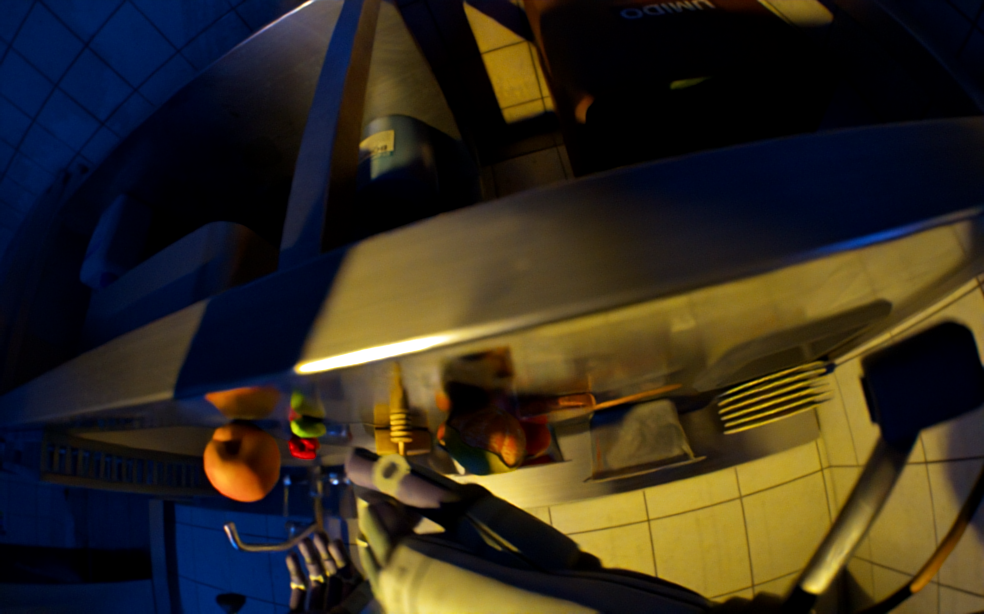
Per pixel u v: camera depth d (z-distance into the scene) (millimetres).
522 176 1083
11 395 344
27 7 358
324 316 173
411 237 175
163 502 1056
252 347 181
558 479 748
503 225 163
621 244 144
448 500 126
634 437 509
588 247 148
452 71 921
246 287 199
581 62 384
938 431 298
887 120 312
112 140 820
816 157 131
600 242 147
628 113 809
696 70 324
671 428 495
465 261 161
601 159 787
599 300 140
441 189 1038
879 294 237
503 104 1043
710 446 681
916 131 116
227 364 183
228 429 316
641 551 664
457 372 244
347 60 346
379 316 164
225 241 456
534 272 151
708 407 709
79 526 1183
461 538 114
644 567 649
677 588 81
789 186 131
